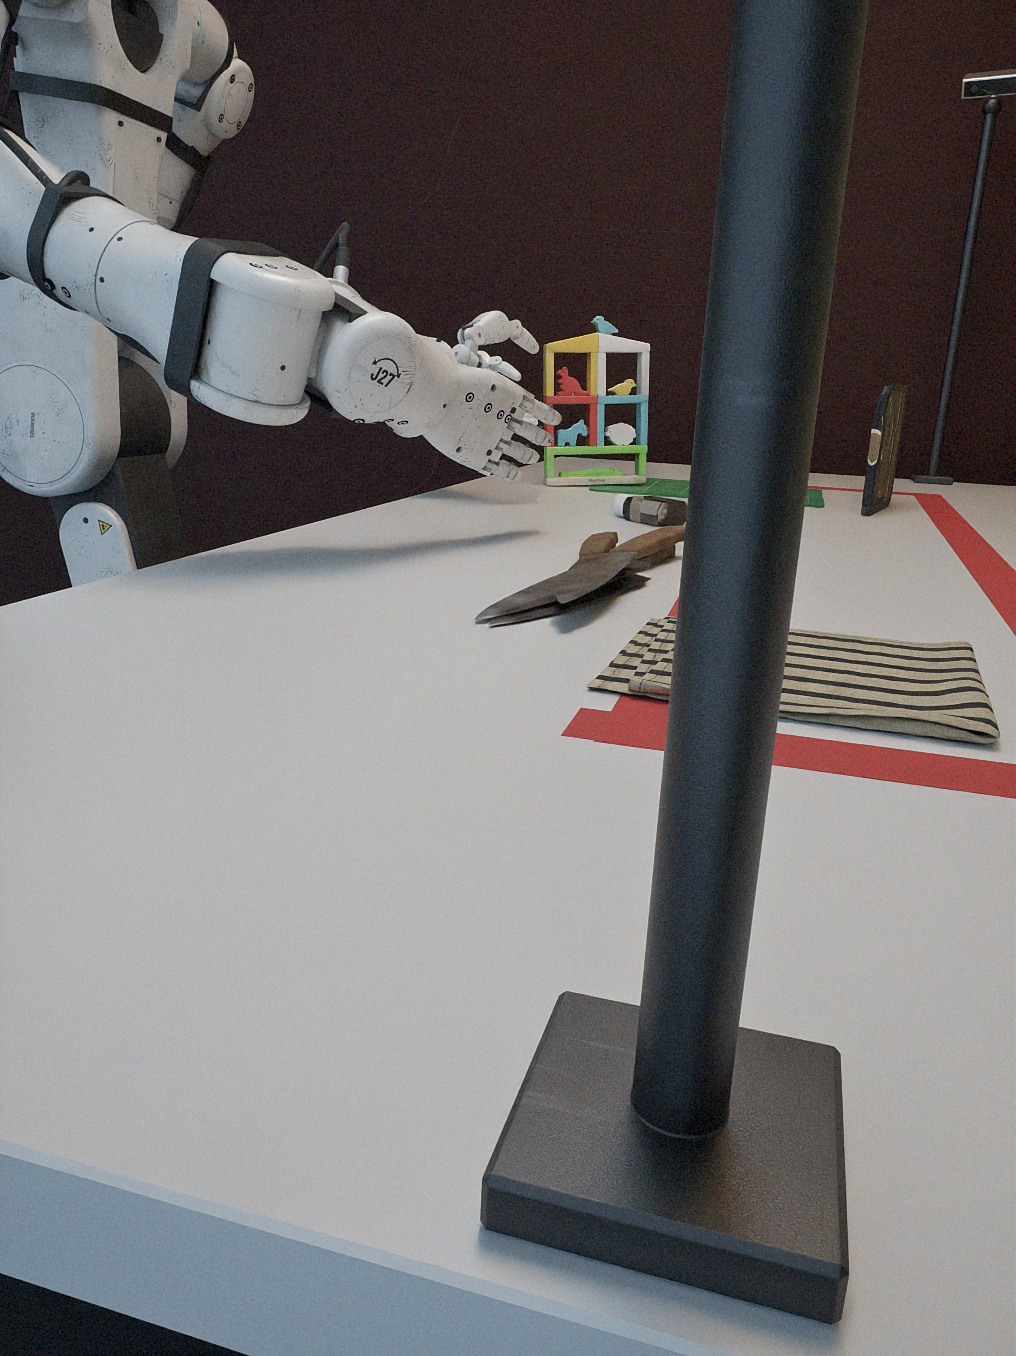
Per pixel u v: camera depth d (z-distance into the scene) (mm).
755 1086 198
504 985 248
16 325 1080
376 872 301
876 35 1690
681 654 164
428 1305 170
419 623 600
